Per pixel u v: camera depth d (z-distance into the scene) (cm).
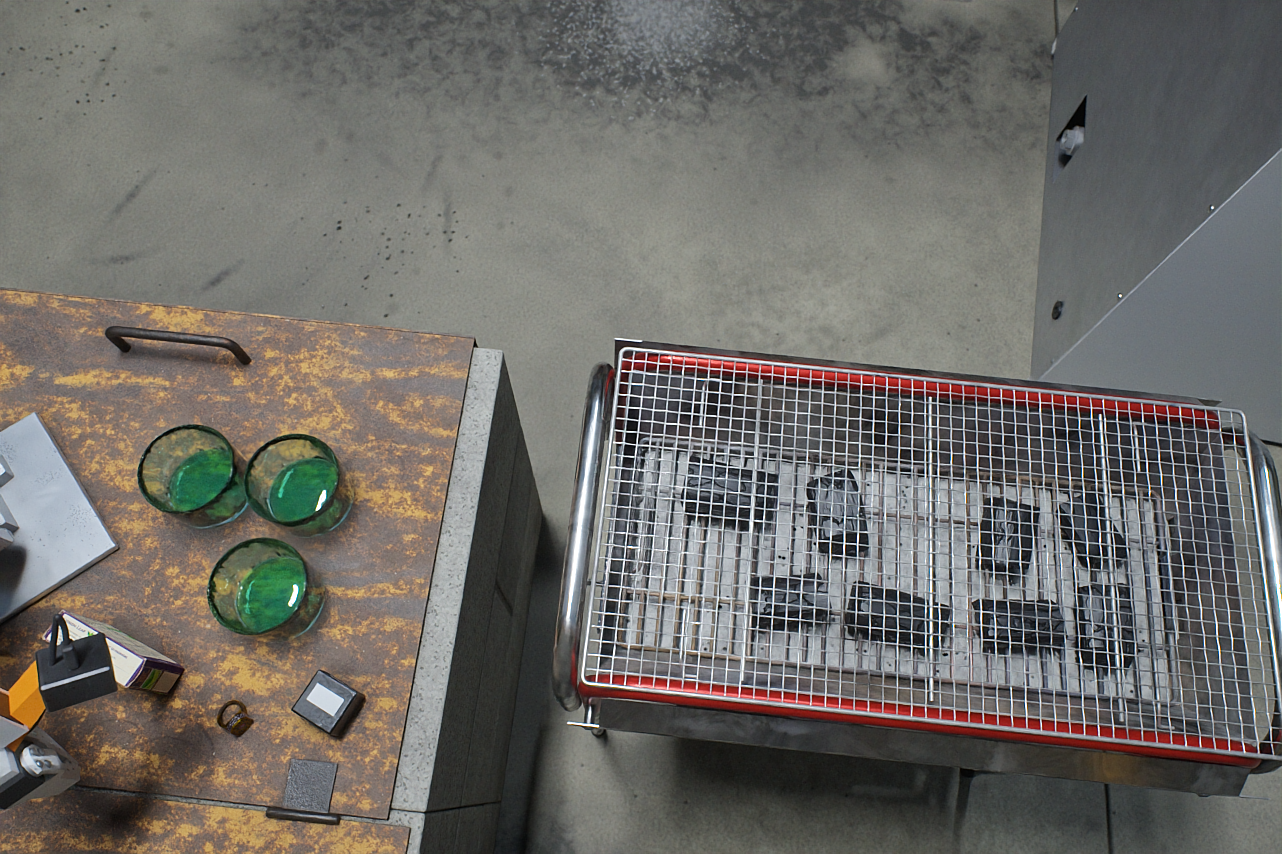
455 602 86.4
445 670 84.3
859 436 90.3
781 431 82.4
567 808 136.3
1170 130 124.5
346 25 184.8
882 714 74.1
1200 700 84.0
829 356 162.1
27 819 79.1
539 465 154.3
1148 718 80.3
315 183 172.2
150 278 164.8
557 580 147.8
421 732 82.4
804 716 74.7
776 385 86.2
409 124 177.0
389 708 82.6
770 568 88.4
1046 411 94.4
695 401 88.6
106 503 88.5
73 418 91.3
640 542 78.7
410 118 177.5
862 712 74.2
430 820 82.7
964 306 165.9
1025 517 87.3
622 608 86.8
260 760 80.9
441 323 162.9
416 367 93.9
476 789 109.1
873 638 88.4
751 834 135.6
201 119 176.5
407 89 179.8
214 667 83.5
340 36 183.9
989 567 90.9
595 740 139.6
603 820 135.9
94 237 167.4
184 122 176.2
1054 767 76.4
